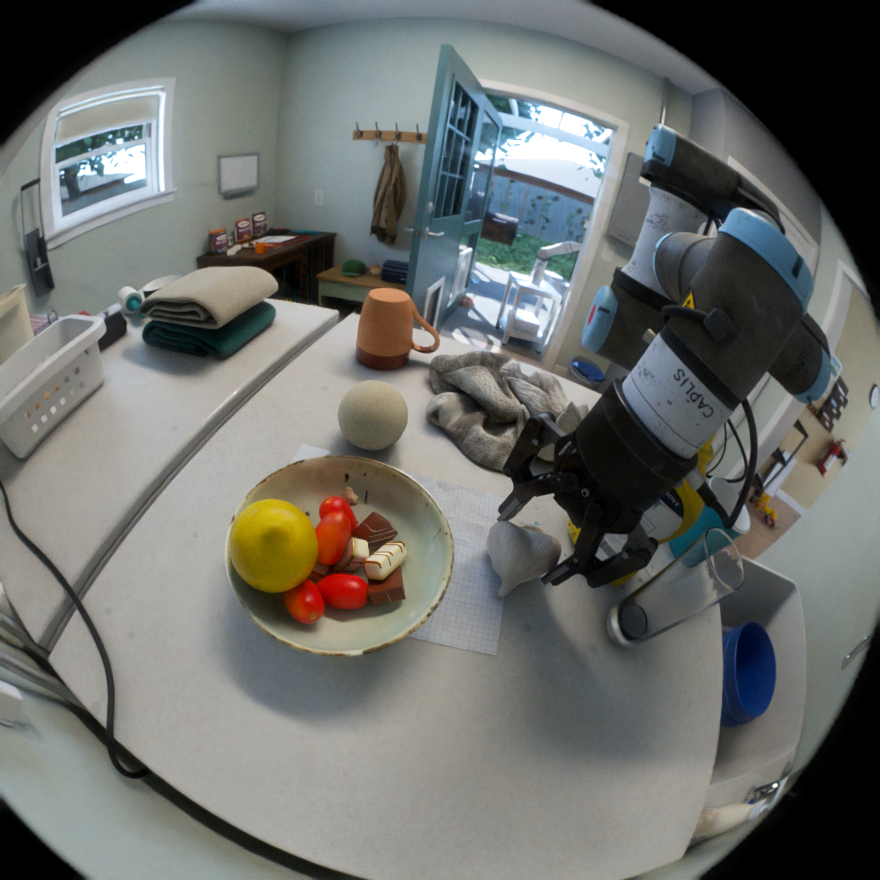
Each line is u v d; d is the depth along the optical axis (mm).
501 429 419
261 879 104
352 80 1276
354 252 2388
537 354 2717
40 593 208
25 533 243
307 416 413
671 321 127
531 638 262
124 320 515
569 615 277
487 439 381
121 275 1330
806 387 113
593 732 201
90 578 256
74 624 204
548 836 139
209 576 268
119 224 1124
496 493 365
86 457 330
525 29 609
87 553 253
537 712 217
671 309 119
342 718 209
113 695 169
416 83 1228
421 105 1364
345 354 515
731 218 71
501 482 376
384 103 1403
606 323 316
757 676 375
